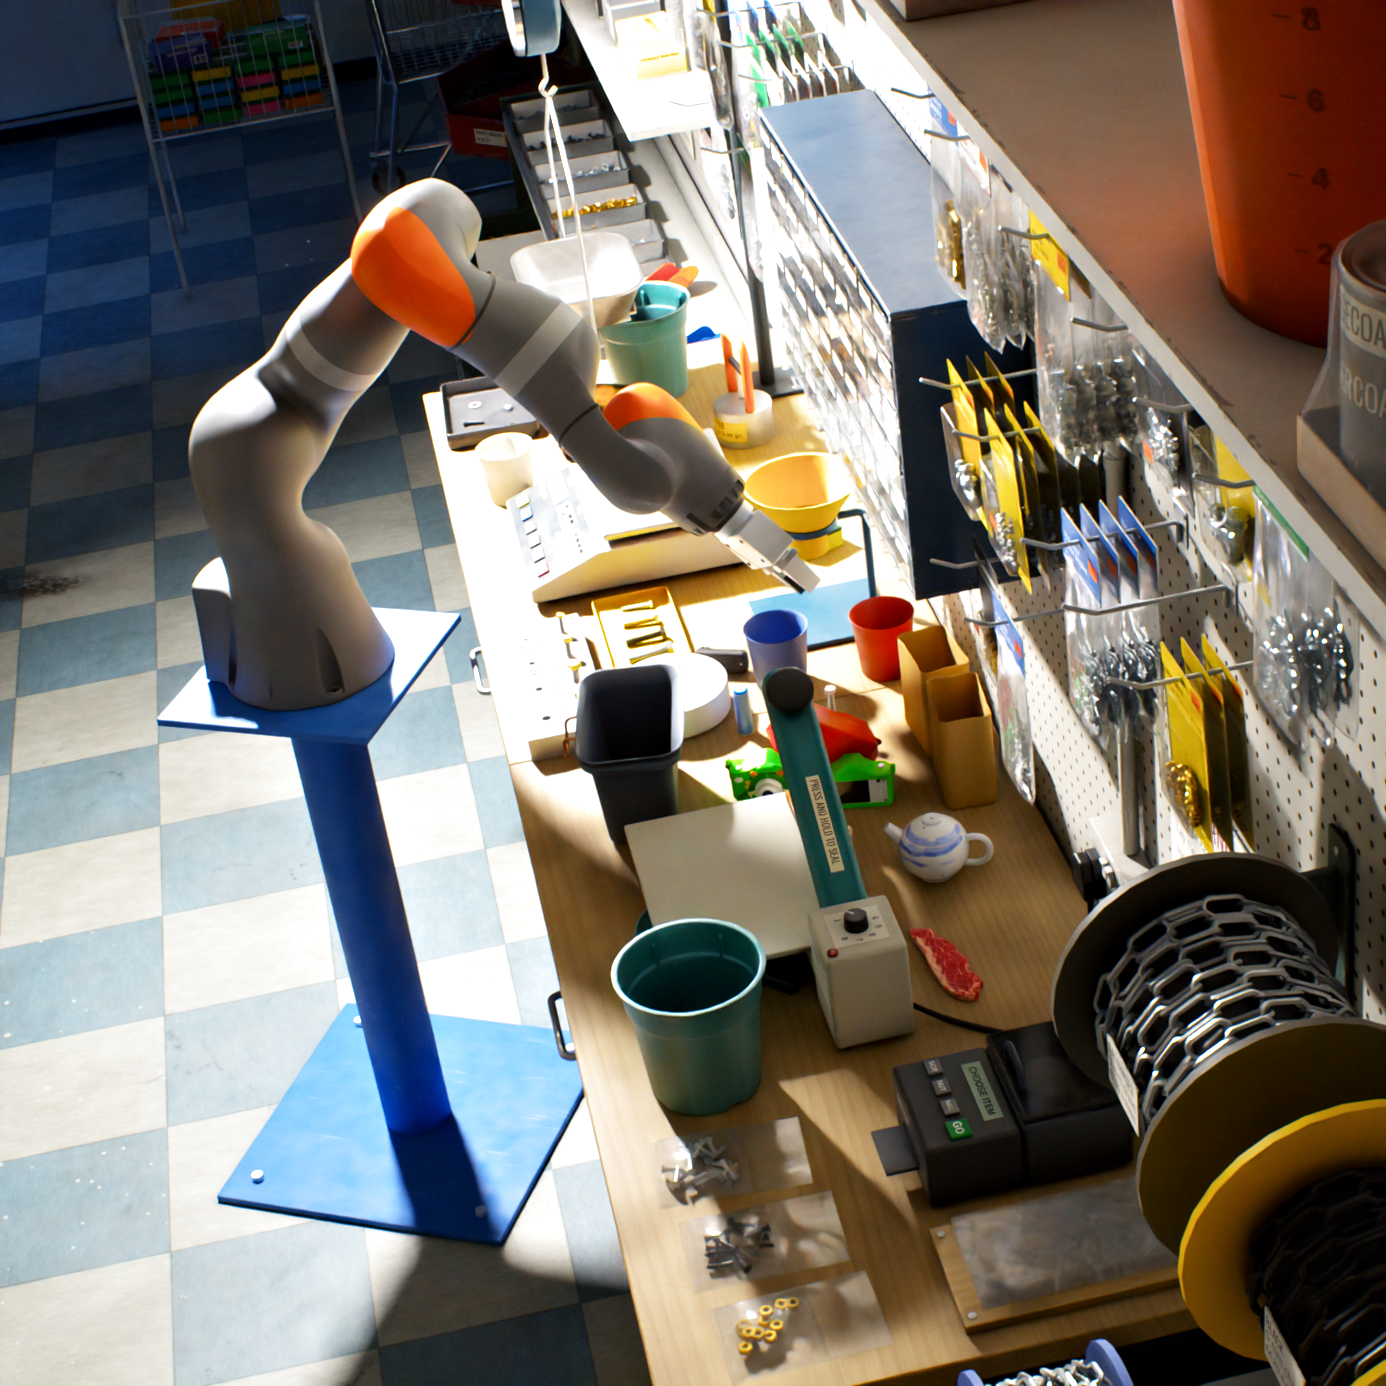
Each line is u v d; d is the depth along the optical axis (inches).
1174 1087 74.08
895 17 74.12
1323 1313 66.16
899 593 144.66
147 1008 179.32
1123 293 56.92
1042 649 119.24
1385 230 46.37
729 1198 105.88
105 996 181.02
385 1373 148.05
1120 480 98.67
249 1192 161.57
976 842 124.34
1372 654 76.82
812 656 140.19
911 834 121.14
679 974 112.36
